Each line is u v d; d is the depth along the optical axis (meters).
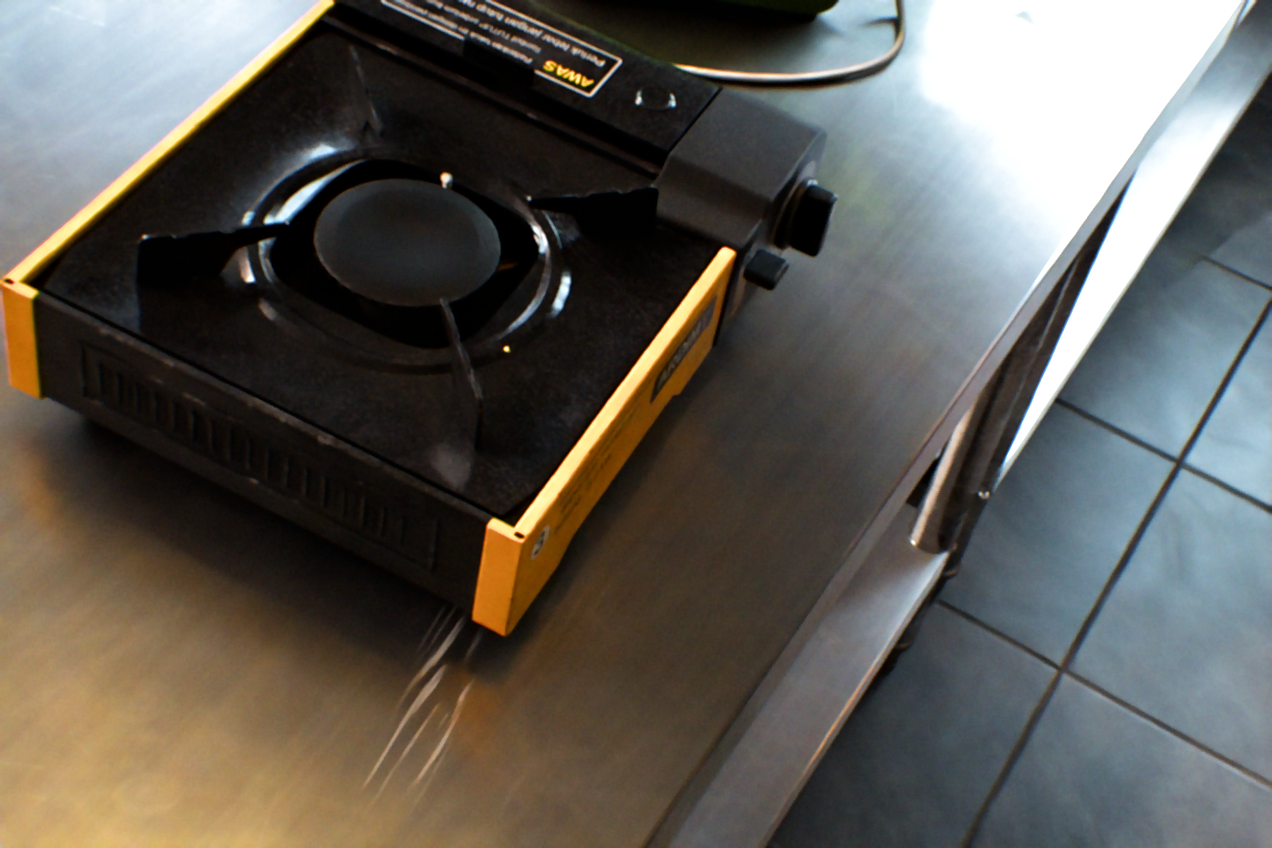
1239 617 2.096
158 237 0.922
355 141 1.030
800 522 1.019
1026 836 1.877
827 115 1.241
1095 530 2.144
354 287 0.948
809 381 1.087
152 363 0.909
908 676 1.976
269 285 0.950
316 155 1.019
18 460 0.967
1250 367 2.352
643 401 0.966
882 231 1.178
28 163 1.101
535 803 0.887
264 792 0.870
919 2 1.335
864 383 1.093
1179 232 2.494
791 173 1.047
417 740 0.899
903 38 1.298
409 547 0.910
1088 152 1.258
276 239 0.972
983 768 1.919
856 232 1.174
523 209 1.015
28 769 0.860
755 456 1.044
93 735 0.875
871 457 1.057
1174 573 2.121
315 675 0.913
